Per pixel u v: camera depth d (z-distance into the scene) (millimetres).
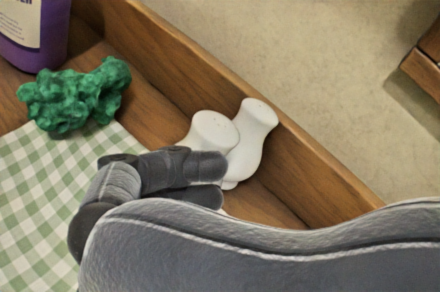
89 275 57
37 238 176
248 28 259
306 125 268
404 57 185
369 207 226
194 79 281
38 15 218
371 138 234
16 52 245
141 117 285
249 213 260
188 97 296
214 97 276
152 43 293
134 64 325
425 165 212
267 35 251
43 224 183
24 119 230
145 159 116
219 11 268
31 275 159
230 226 52
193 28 295
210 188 139
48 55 257
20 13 213
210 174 126
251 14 250
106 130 257
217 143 172
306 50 236
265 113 221
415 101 198
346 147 252
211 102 281
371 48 203
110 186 81
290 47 243
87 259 58
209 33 286
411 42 182
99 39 341
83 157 231
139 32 298
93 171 227
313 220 268
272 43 252
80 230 63
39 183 201
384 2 181
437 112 190
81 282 60
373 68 209
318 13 215
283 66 256
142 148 259
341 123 245
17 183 193
